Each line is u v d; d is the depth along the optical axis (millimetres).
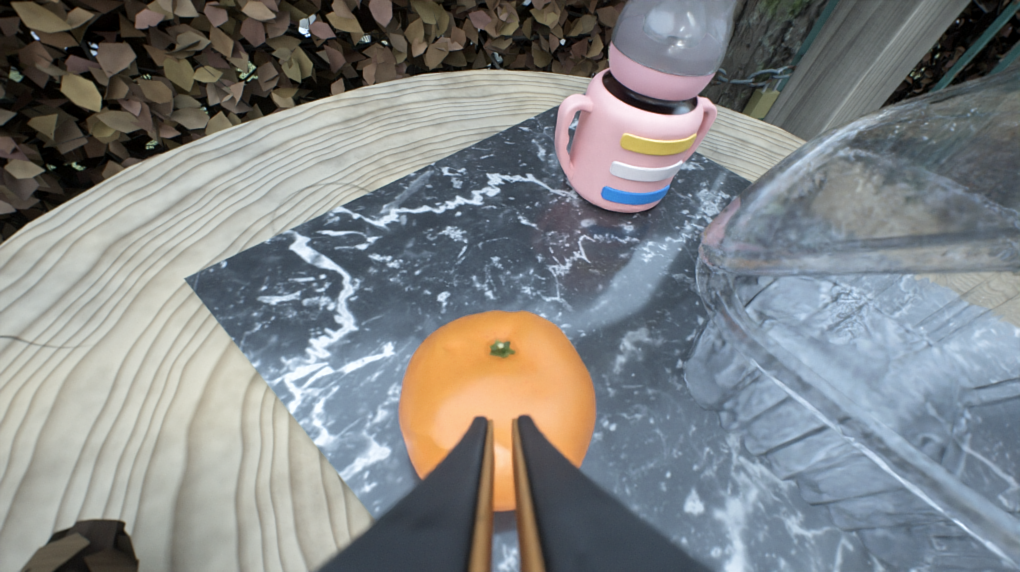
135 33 452
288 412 164
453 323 149
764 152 339
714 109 244
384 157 270
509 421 119
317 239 216
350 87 751
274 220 224
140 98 453
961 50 1323
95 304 181
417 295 202
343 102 302
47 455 144
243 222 220
